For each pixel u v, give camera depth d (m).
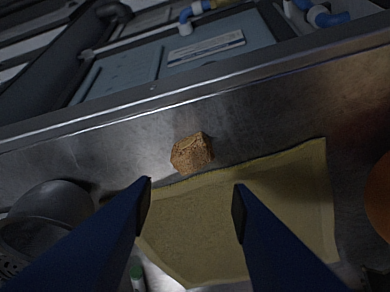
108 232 0.096
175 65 0.531
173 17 0.783
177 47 0.601
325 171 0.255
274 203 0.287
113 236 0.094
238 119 0.223
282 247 0.097
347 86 0.205
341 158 0.253
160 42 0.661
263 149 0.245
